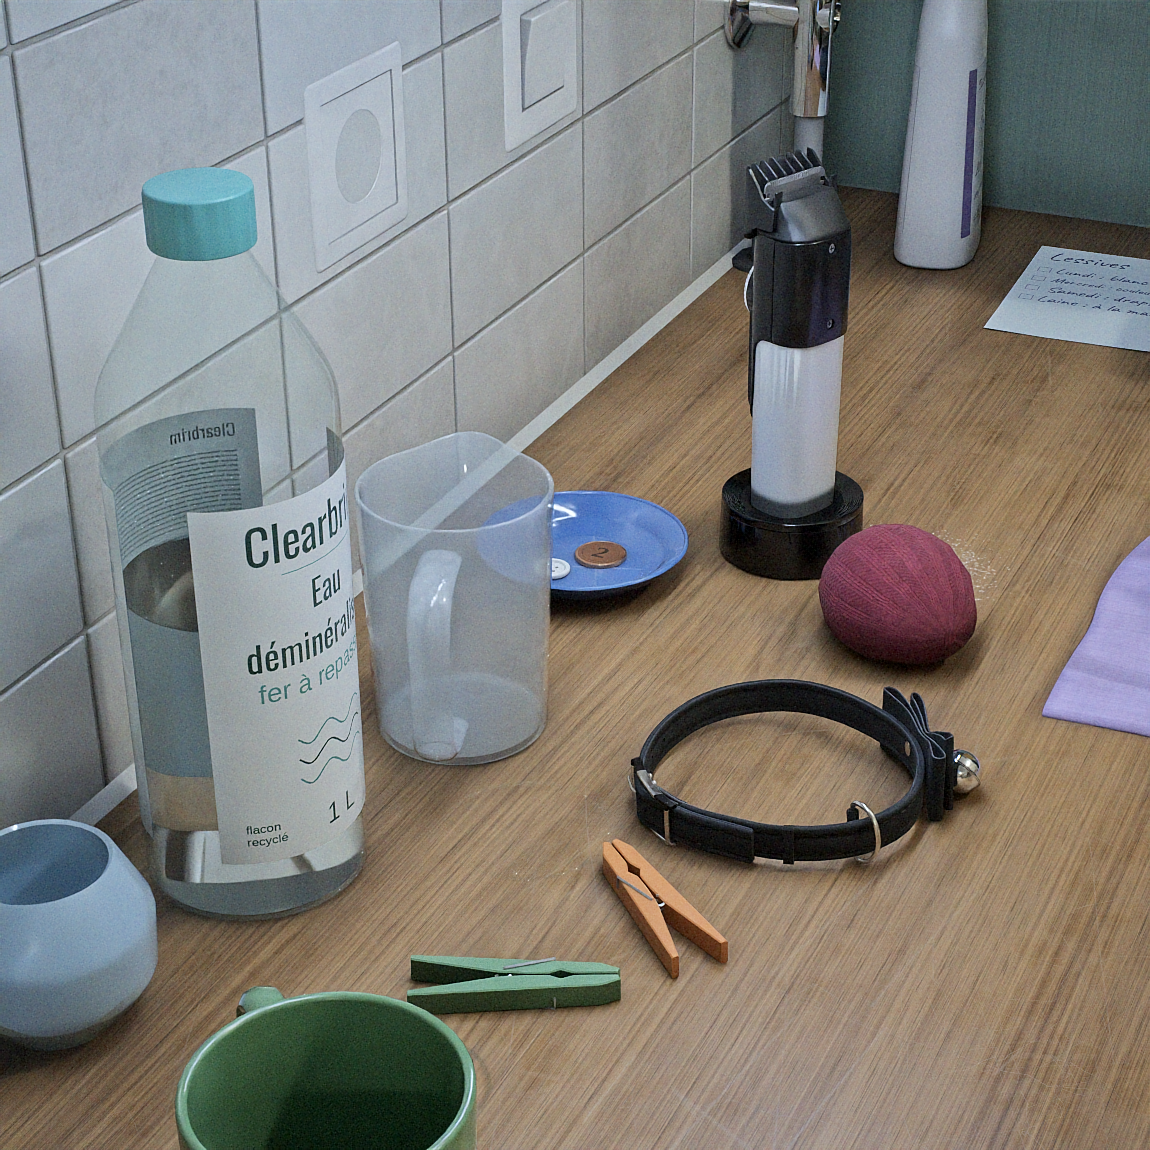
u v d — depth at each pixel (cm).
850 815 85.8
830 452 106.0
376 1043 65.8
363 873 86.2
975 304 136.5
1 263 78.1
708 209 138.3
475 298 111.8
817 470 105.8
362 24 96.8
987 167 151.1
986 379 126.6
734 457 118.1
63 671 86.3
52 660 85.6
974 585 105.7
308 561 77.7
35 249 79.9
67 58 79.2
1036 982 80.2
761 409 104.6
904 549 98.1
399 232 103.4
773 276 101.0
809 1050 77.1
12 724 84.0
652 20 124.8
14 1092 75.6
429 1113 65.8
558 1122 74.1
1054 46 145.6
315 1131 67.3
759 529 105.6
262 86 91.0
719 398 124.7
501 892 85.1
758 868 86.3
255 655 78.1
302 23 92.5
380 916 83.9
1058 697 96.4
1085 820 88.9
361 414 103.6
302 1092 66.5
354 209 99.2
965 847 87.4
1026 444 119.2
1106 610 103.2
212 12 86.6
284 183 93.7
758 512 106.7
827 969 80.9
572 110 117.5
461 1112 60.9
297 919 83.7
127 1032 78.2
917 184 139.6
